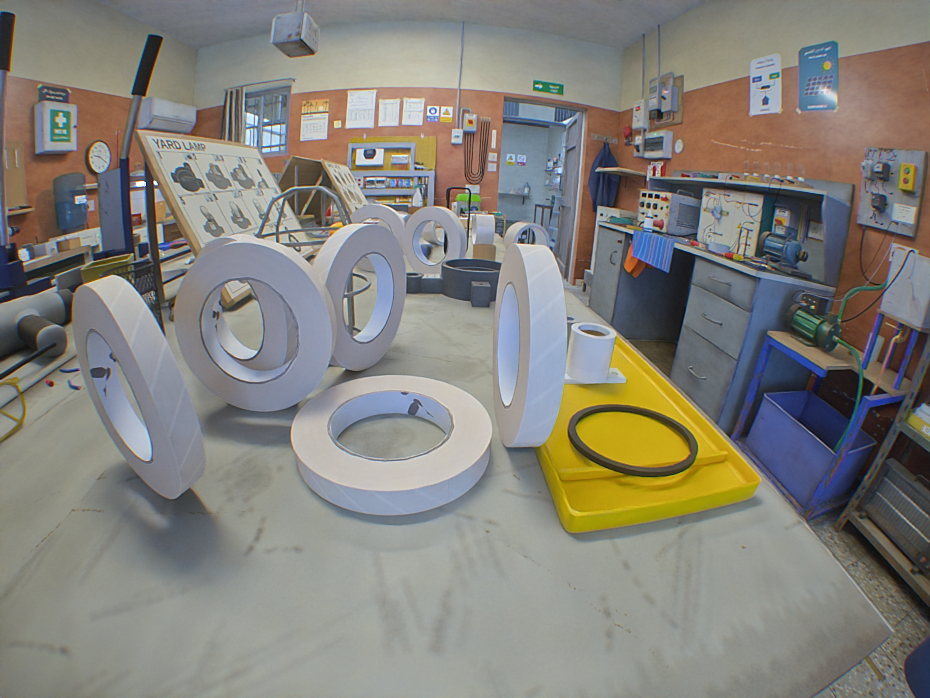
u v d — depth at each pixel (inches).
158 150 15.50
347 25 116.92
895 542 28.10
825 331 42.84
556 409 7.66
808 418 55.32
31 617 2.84
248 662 3.97
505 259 10.19
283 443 9.29
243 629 4.49
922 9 19.56
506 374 11.02
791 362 59.01
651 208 101.74
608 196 154.46
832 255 50.68
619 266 102.99
